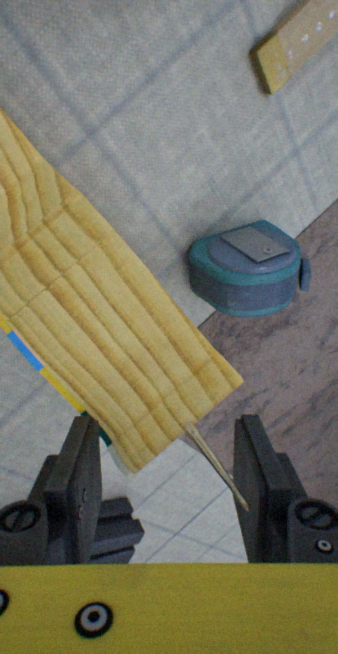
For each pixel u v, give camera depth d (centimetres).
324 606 5.8
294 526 9.3
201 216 27.8
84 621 5.6
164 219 26.6
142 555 49.1
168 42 21.3
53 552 9.7
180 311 14.1
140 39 20.6
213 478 47.3
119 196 24.4
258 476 10.8
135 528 38.0
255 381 40.8
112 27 19.8
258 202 29.4
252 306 25.7
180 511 47.8
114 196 24.3
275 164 28.4
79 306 13.6
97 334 13.7
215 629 5.5
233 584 6.2
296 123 27.5
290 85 25.8
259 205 29.6
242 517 12.7
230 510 53.9
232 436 44.2
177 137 24.2
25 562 8.4
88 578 6.3
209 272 25.9
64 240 13.9
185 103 23.3
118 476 38.7
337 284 38.7
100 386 14.0
